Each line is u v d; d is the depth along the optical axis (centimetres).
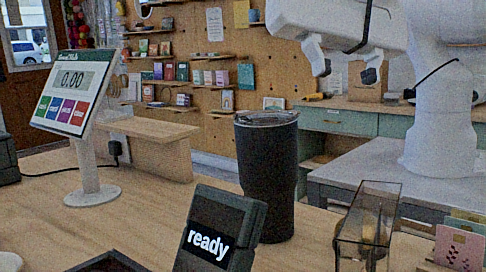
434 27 82.7
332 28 47.0
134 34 407.1
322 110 249.9
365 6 51.1
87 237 72.8
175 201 85.9
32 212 85.2
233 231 37.4
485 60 215.3
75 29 500.4
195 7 349.4
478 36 78.9
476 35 78.9
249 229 36.9
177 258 41.1
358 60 247.1
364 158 103.9
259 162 61.6
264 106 318.5
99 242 70.7
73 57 87.6
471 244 48.1
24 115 497.2
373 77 49.6
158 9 384.7
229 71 339.8
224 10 327.2
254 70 320.6
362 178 90.8
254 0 304.0
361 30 49.2
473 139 86.5
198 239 39.9
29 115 501.3
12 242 72.8
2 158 100.6
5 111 481.0
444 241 50.2
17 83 487.3
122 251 67.3
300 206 79.6
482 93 206.3
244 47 322.0
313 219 73.9
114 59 76.8
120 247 68.6
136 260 64.3
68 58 89.1
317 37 46.5
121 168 109.9
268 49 306.0
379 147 112.1
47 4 497.3
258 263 61.2
